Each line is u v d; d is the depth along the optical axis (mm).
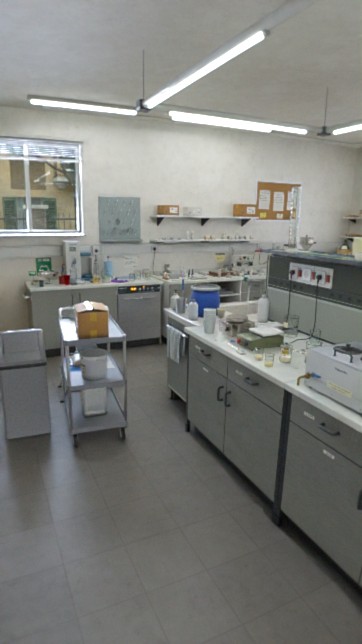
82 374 3175
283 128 3808
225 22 2650
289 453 2185
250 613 1804
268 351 2633
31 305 4845
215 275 5963
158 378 4521
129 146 5498
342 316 2694
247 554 2141
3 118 4788
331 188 7140
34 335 3220
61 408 3773
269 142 6398
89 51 3159
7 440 3209
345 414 1780
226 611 1814
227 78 3758
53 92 4236
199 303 3453
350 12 2454
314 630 1721
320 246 7279
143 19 2625
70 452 3067
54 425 3461
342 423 1821
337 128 3839
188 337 3190
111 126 5337
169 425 3499
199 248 6260
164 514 2434
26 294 5355
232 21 2633
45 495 2579
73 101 4500
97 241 5619
